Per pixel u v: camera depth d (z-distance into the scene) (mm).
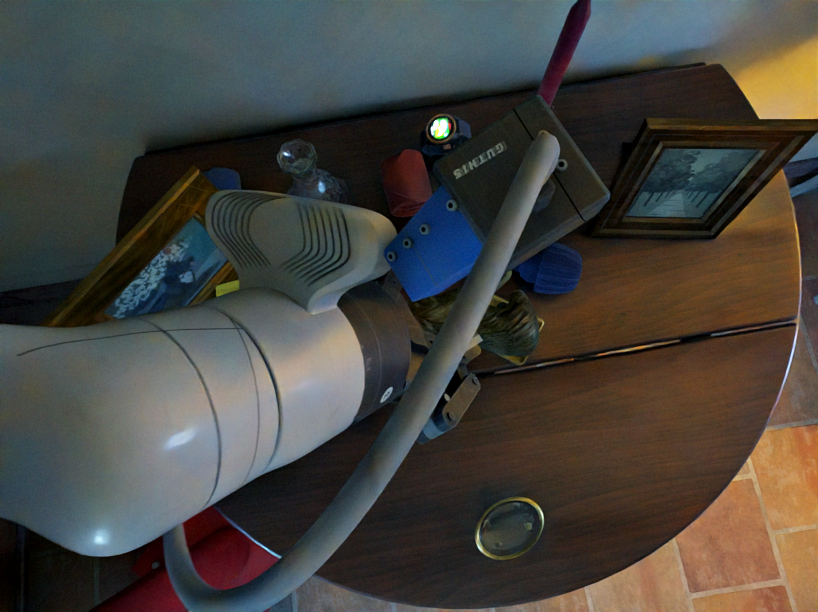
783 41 859
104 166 873
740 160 621
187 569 134
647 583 1336
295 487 698
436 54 736
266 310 189
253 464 170
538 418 713
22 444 133
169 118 775
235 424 157
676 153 613
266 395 169
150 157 789
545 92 578
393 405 717
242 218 209
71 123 750
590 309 741
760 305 740
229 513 692
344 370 203
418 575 677
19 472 137
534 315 385
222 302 188
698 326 735
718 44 832
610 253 756
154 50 639
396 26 669
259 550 1346
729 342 730
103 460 129
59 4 557
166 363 146
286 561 95
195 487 147
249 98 761
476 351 358
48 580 1348
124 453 130
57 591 1343
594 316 739
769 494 1376
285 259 202
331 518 92
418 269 183
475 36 713
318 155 788
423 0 634
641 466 700
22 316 1480
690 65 841
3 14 560
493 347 382
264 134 823
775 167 617
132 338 147
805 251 1500
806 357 1443
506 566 678
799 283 746
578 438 708
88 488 131
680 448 704
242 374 163
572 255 706
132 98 718
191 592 120
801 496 1375
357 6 625
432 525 688
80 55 629
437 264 178
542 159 114
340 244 188
